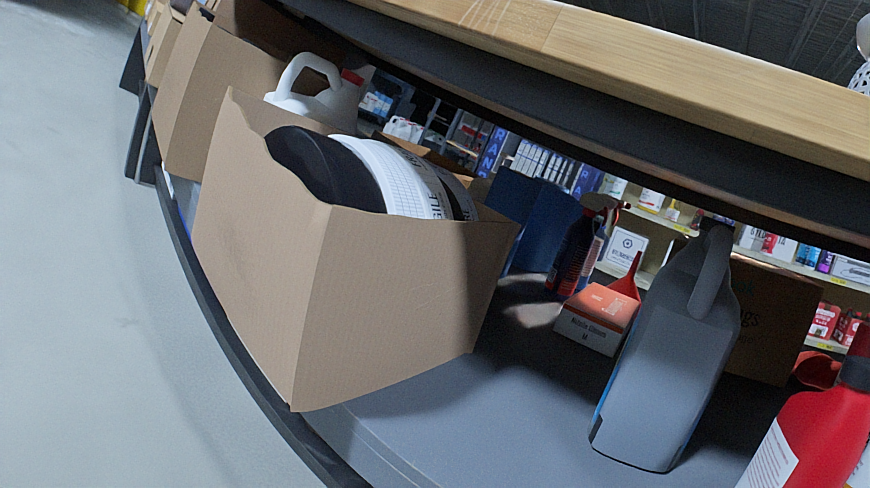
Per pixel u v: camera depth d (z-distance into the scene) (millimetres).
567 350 581
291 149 274
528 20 291
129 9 1252
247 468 176
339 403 212
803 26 7543
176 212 479
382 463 189
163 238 422
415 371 325
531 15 292
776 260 2246
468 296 402
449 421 278
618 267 2501
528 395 397
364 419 212
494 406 342
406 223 285
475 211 502
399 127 3130
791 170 275
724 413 509
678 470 324
